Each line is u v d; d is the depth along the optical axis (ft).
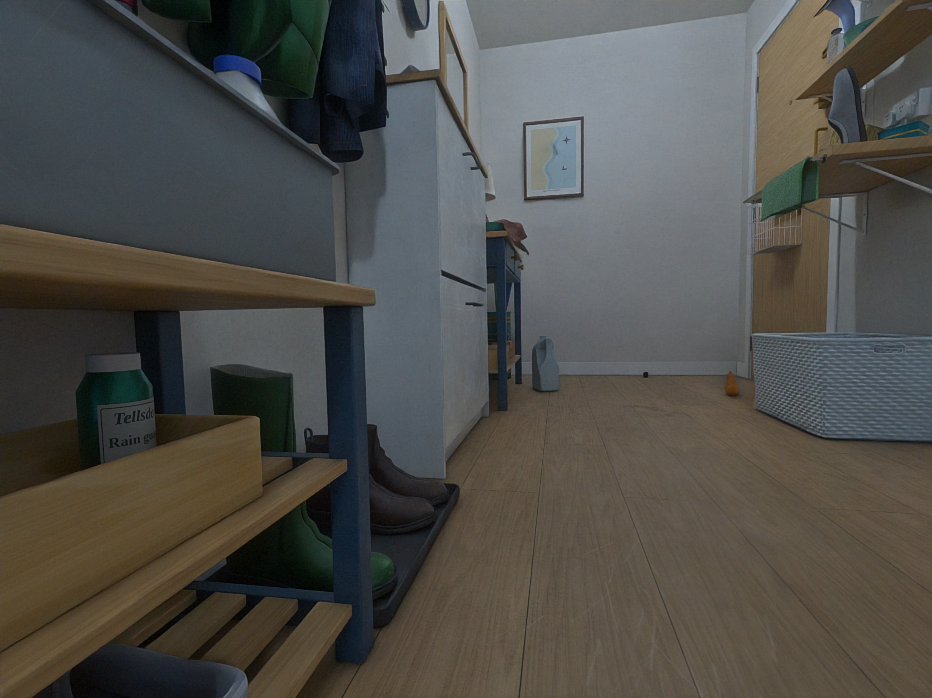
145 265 0.832
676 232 10.531
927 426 4.818
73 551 0.872
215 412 2.243
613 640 1.942
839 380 4.907
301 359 3.267
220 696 1.263
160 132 0.944
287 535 2.238
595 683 1.718
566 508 3.287
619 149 10.641
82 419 1.249
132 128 0.882
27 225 0.708
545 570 2.483
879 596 2.230
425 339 3.901
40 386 1.637
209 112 1.080
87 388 1.244
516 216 11.168
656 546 2.724
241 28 2.162
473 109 10.192
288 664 1.510
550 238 11.054
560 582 2.369
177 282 0.901
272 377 2.202
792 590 2.280
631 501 3.393
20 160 0.699
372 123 3.470
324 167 1.626
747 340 9.826
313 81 2.525
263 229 1.275
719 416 6.223
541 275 11.149
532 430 5.620
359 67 2.948
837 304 6.769
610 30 10.463
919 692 1.676
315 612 1.774
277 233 1.340
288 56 2.386
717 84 10.189
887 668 1.785
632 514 3.169
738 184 10.237
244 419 1.352
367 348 4.003
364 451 1.851
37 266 0.664
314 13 2.398
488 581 2.389
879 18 4.803
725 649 1.885
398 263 3.901
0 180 0.674
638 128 10.539
